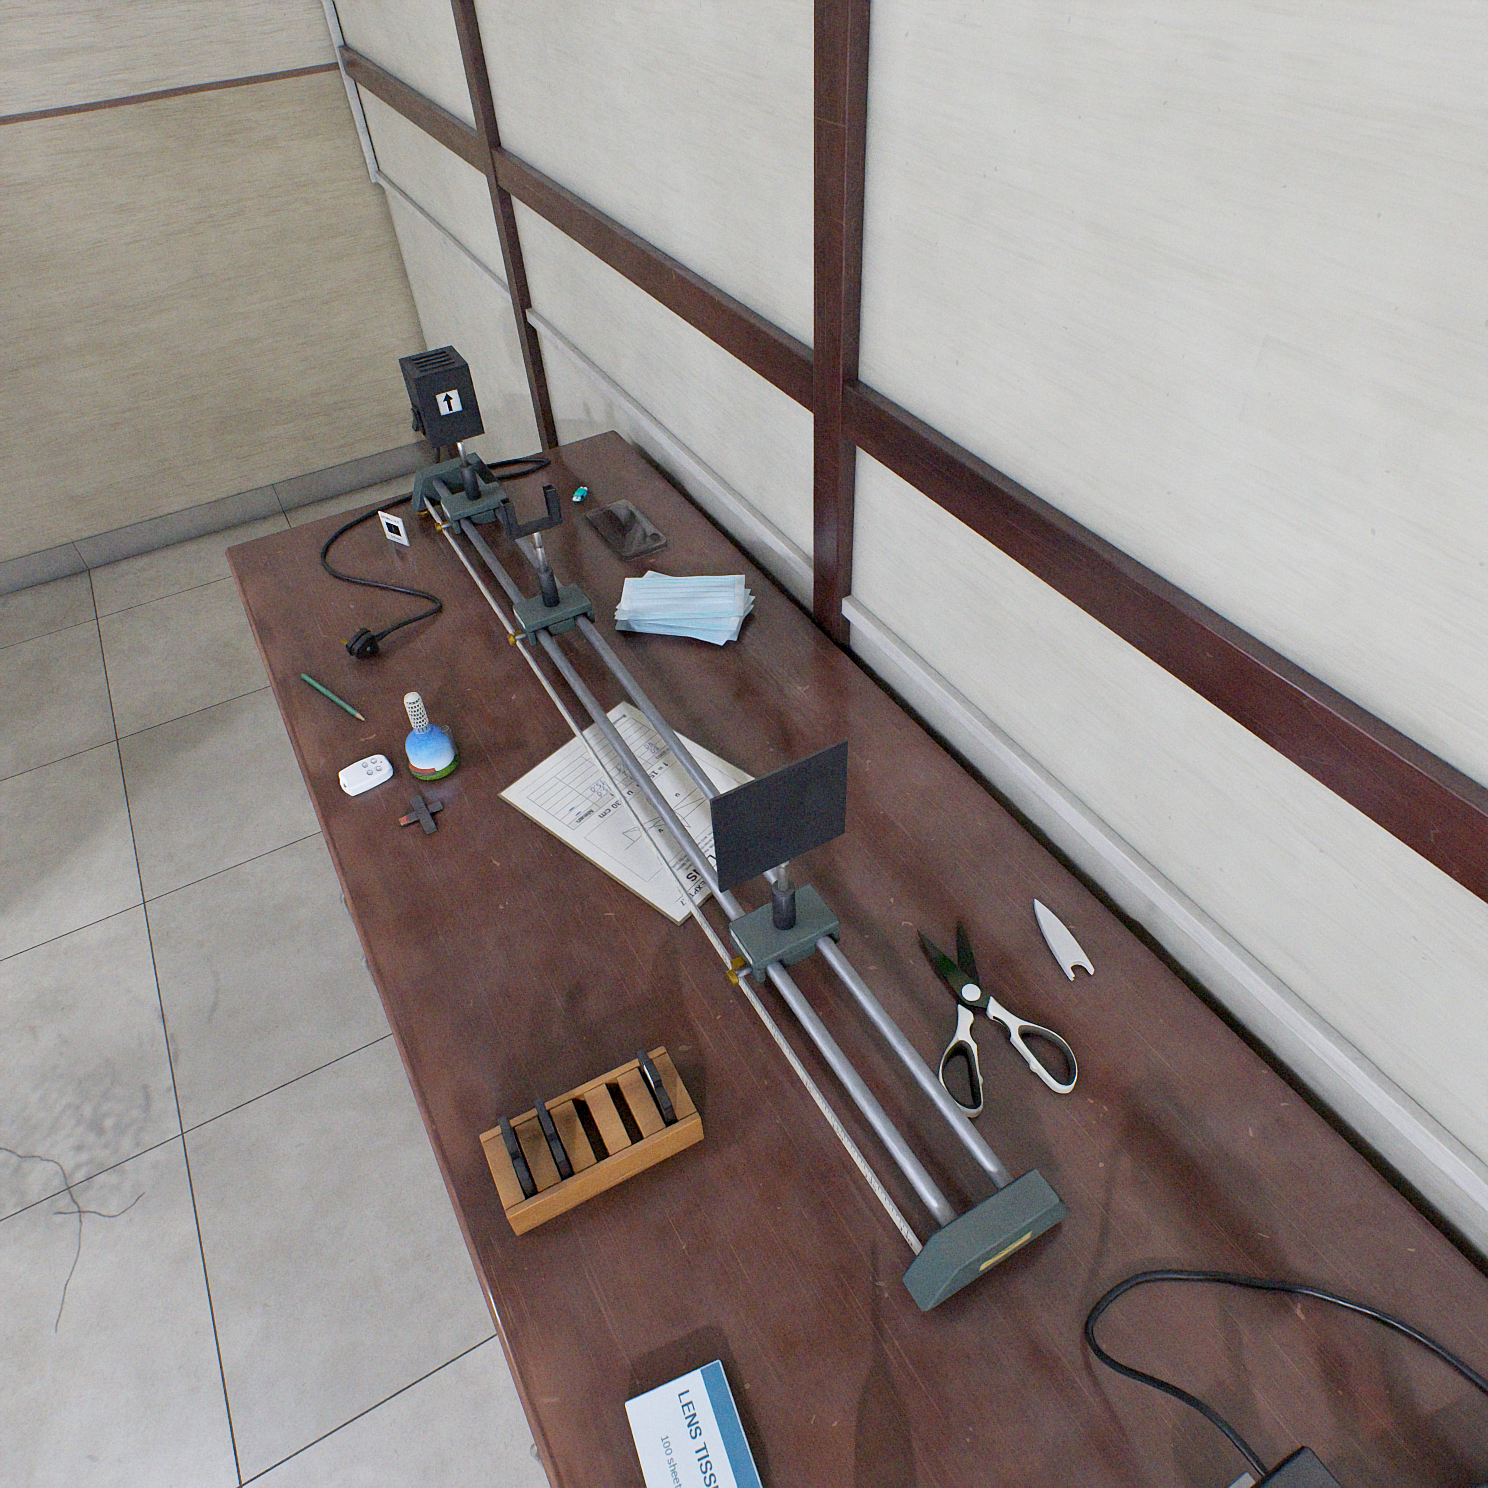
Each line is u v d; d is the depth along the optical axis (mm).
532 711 1329
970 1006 985
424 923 1095
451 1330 1590
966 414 1017
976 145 870
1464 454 617
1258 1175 864
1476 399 599
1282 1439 732
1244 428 744
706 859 1057
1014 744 1158
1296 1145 881
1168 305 761
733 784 1214
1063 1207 804
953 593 1158
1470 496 623
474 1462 1466
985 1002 985
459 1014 1013
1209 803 923
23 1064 1959
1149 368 798
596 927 1080
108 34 2476
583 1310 815
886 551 1253
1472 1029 767
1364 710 741
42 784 2507
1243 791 881
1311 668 771
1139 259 768
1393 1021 831
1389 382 640
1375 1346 771
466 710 1336
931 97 895
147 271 2801
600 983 1031
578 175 1656
